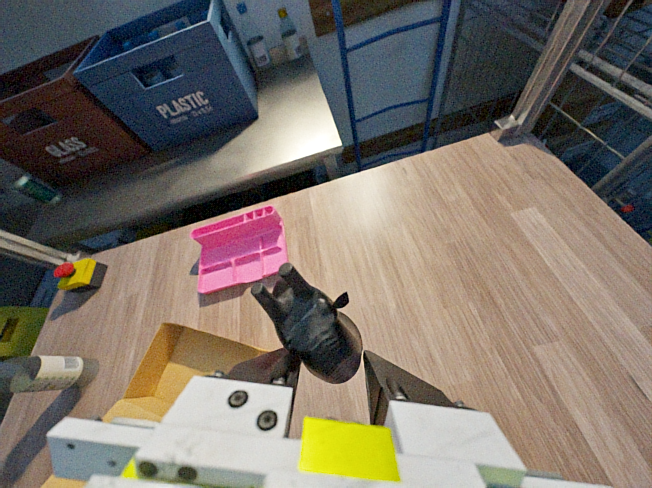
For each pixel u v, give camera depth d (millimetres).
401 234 517
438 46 849
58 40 811
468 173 554
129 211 722
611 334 360
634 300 374
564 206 468
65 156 795
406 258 488
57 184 874
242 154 735
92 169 853
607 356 349
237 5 741
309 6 860
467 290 434
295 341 128
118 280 634
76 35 809
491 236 472
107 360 527
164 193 726
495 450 84
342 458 66
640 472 292
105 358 530
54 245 812
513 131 560
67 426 84
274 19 871
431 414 95
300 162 684
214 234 559
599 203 457
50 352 570
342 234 550
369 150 1446
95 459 83
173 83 679
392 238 517
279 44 937
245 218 555
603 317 372
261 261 535
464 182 545
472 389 365
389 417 97
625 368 339
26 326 1075
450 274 454
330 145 665
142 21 766
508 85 1278
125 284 622
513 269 434
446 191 544
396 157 1566
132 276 630
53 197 810
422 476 73
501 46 1102
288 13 865
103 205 767
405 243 505
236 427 81
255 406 90
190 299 556
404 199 559
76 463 84
